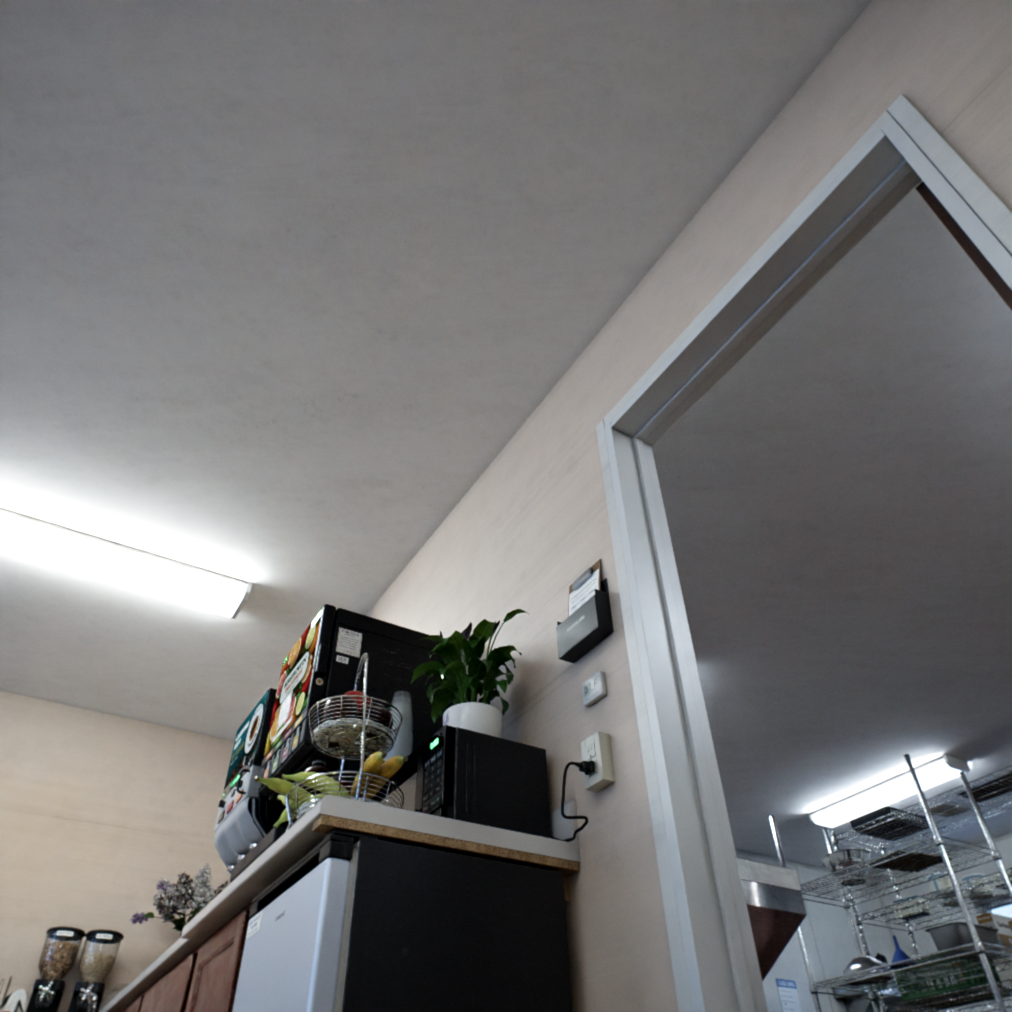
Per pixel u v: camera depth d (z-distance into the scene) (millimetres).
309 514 3334
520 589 2519
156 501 3254
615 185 2280
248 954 1720
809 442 3074
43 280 2475
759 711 4768
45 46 1980
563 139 2179
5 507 3263
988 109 1490
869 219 1851
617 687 1889
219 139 2160
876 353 2755
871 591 3842
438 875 1591
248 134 2152
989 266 1540
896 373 2824
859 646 4225
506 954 1568
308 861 1592
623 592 1983
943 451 3126
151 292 2515
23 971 3741
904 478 3239
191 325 2612
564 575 2300
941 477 3239
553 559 2393
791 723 4897
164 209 2308
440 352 2714
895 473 3216
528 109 2117
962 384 2868
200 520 3349
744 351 2132
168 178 2239
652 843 1604
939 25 1691
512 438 3017
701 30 1982
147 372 2754
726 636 4124
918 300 2595
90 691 4424
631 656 1862
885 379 2844
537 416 2878
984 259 1556
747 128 2166
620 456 2262
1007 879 3500
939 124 1590
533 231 2383
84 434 2967
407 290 2528
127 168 2215
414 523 3391
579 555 2264
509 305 2578
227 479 3164
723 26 1976
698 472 3188
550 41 1994
